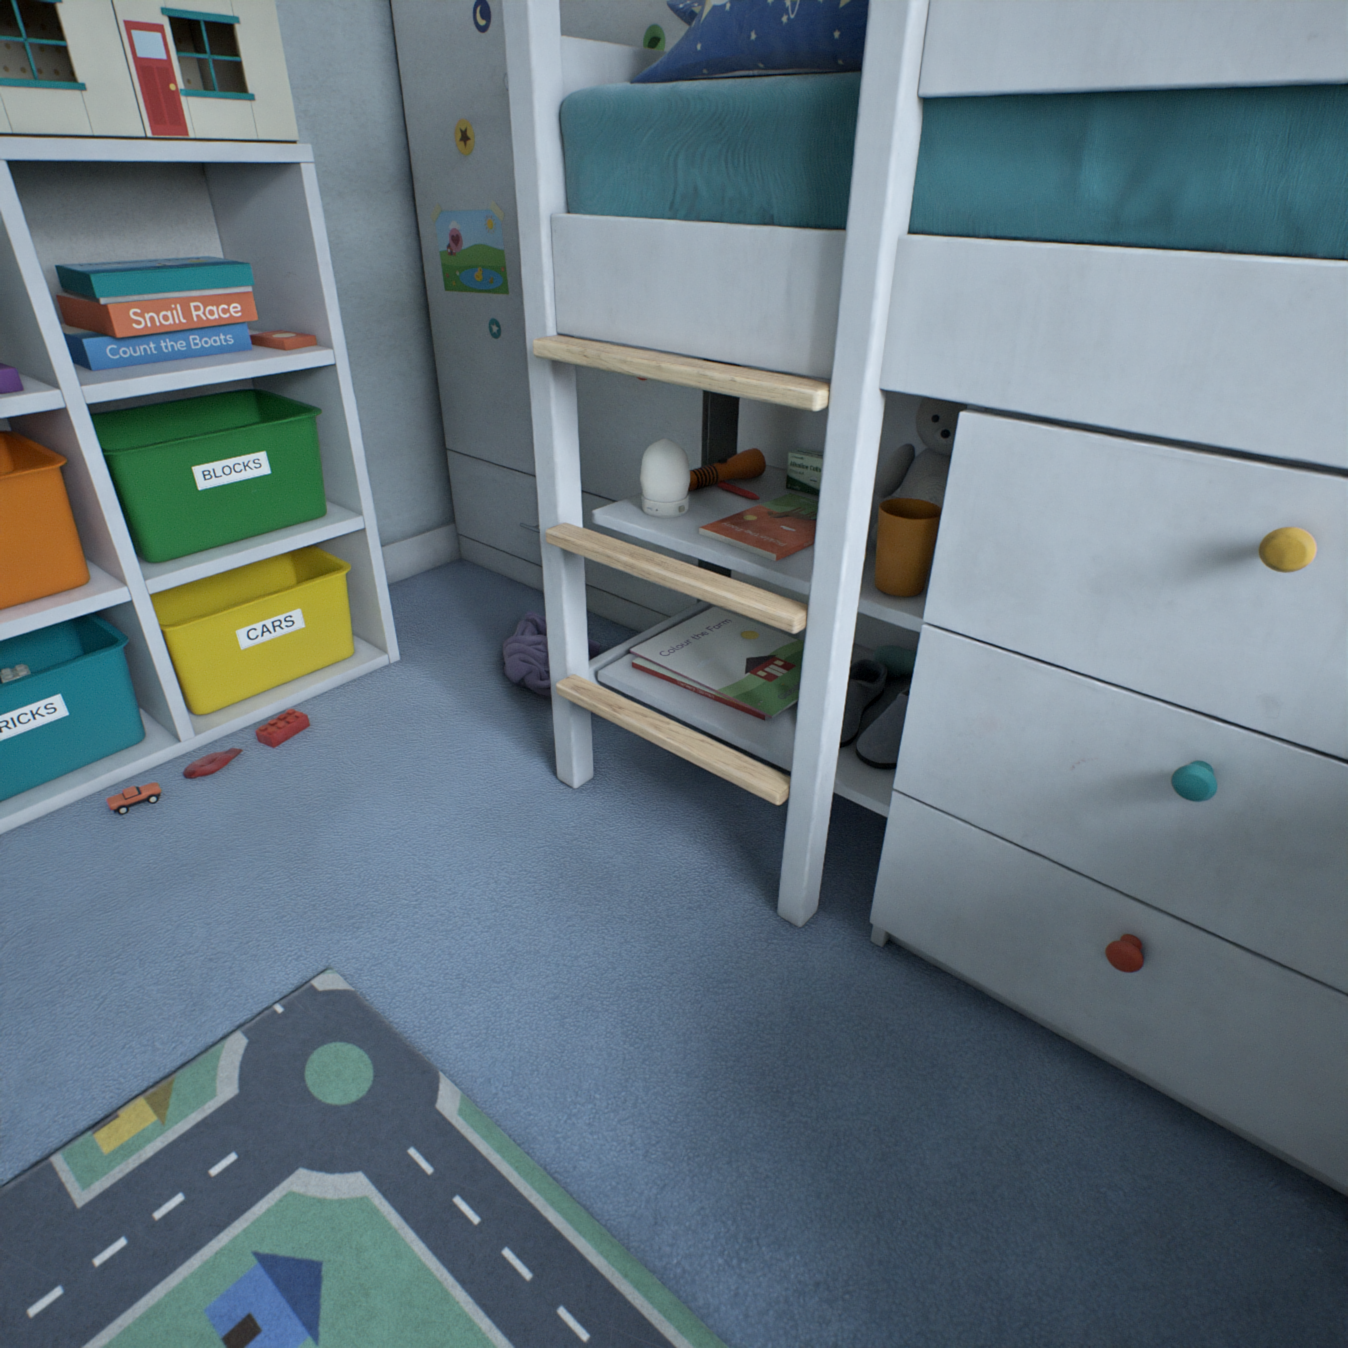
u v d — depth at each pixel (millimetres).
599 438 1719
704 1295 779
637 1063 979
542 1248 802
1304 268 582
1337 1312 773
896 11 660
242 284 1359
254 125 1243
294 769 1442
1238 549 671
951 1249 814
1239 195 603
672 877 1234
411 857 1263
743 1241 818
